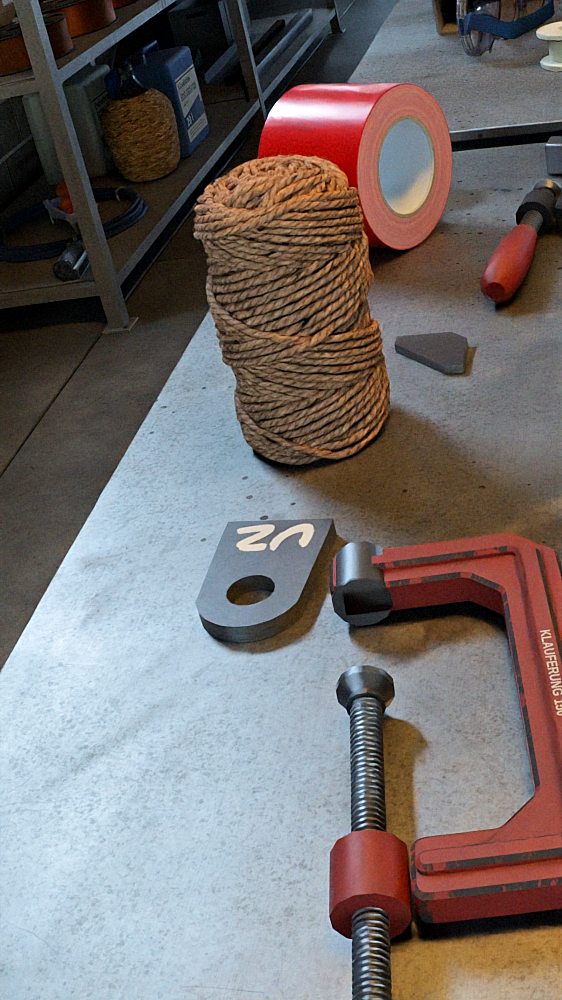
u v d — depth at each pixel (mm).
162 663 590
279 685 558
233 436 766
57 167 4074
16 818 519
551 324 805
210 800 506
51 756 549
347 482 692
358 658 563
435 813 473
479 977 405
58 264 3223
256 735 534
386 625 578
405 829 470
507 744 496
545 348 778
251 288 657
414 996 404
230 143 4207
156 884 472
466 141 1261
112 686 583
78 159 2992
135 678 584
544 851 413
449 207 1030
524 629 520
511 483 656
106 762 538
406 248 959
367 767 473
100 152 4018
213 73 5060
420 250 960
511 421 711
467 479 669
